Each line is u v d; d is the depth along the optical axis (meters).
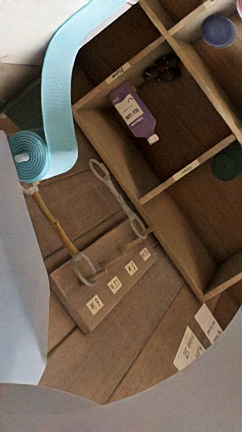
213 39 1.609
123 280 1.323
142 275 1.476
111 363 1.113
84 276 1.185
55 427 0.070
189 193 1.957
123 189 1.684
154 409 0.070
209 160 1.915
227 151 1.764
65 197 1.367
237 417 0.068
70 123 0.820
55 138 0.765
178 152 1.941
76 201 1.404
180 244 1.768
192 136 1.916
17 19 0.607
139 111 1.730
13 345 0.143
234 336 0.077
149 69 1.738
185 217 1.971
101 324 1.169
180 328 1.486
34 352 0.155
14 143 0.752
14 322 0.141
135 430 0.069
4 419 0.071
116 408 0.071
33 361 0.156
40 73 0.836
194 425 0.068
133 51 1.917
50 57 0.733
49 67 0.740
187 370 0.074
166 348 1.352
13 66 0.737
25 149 0.749
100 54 1.953
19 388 0.089
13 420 0.071
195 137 1.913
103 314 1.159
